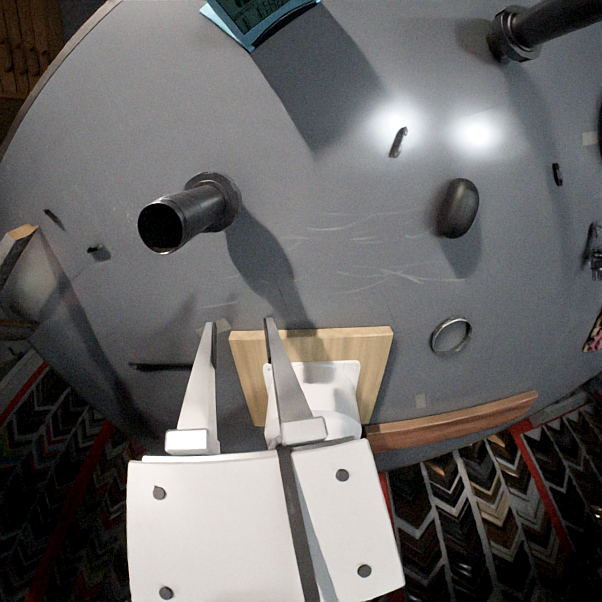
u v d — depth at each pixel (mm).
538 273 246
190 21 120
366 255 253
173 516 76
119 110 165
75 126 166
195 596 54
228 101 171
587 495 633
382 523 80
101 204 221
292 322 304
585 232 199
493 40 99
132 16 106
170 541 69
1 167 170
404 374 354
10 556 484
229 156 201
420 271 259
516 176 184
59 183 200
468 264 250
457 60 129
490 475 1066
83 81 138
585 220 189
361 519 82
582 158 146
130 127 177
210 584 59
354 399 298
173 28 122
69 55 115
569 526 567
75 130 168
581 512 582
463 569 679
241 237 246
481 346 321
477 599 515
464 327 301
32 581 511
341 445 105
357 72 153
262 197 223
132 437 537
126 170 202
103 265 264
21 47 276
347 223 235
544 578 431
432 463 1268
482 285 264
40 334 345
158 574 58
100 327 323
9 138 151
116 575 763
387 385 368
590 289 248
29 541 646
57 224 229
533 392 389
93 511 1118
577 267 231
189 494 84
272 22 121
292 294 283
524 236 221
